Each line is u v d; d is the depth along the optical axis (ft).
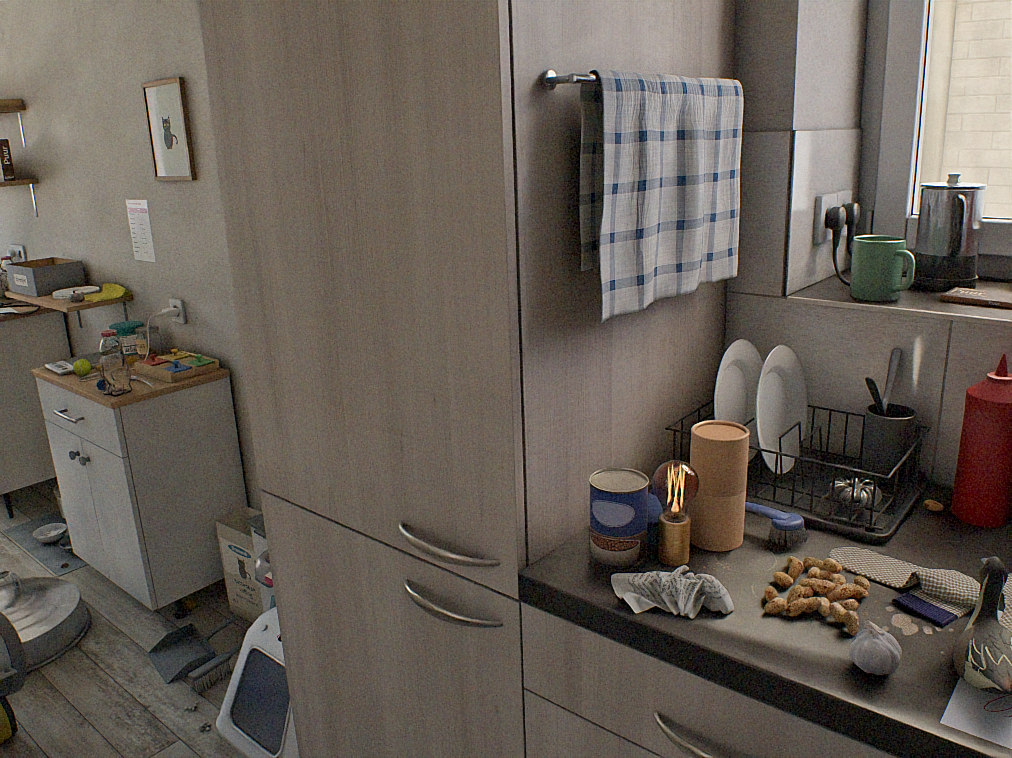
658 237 3.517
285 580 4.739
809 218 4.392
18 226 11.393
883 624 2.913
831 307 4.163
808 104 4.203
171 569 8.154
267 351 4.250
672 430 4.051
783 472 4.049
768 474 4.211
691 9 3.764
